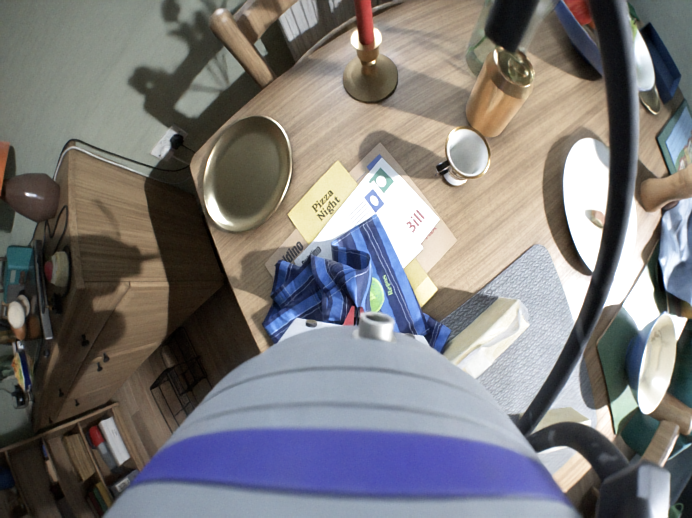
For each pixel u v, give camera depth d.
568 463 0.284
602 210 0.283
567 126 0.300
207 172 0.369
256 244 0.362
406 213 0.330
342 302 0.259
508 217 0.315
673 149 0.235
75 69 0.281
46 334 0.345
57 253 0.331
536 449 0.056
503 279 0.312
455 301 0.323
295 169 0.356
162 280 0.683
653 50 0.234
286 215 0.356
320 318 0.331
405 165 0.336
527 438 0.061
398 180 0.332
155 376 1.249
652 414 0.231
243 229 0.353
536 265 0.305
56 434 0.724
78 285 0.361
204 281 0.910
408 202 0.330
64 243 0.372
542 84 0.306
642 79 0.206
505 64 0.211
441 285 0.326
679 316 0.240
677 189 0.174
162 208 0.812
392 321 0.055
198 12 0.447
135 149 0.651
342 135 0.348
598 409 0.279
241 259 0.365
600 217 0.273
